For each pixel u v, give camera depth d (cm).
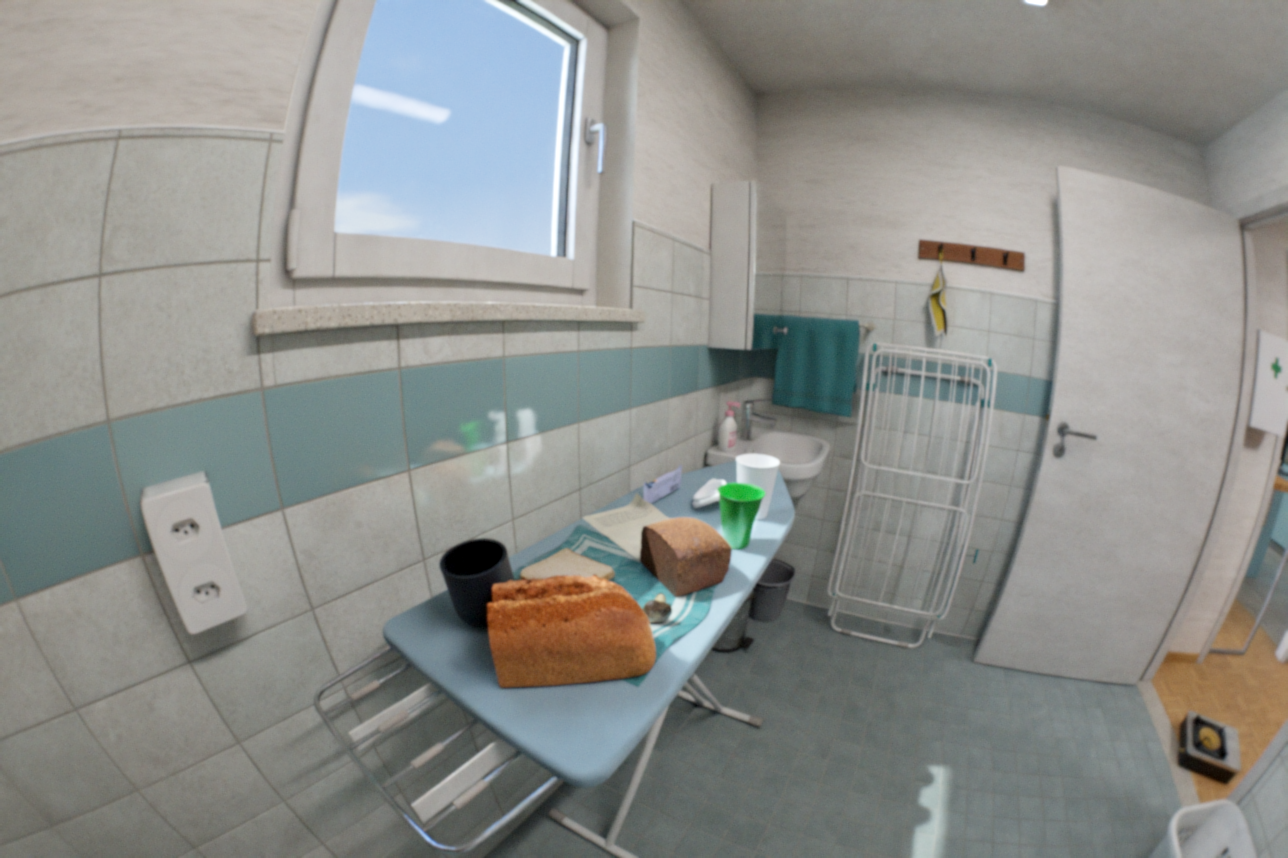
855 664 153.4
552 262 88.7
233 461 35.7
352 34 37.8
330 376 46.0
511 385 74.2
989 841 64.4
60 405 15.6
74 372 16.9
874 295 157.4
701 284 133.5
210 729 29.2
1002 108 107.2
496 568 49.4
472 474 69.4
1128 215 79.3
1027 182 112.0
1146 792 47.4
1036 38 64.2
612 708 41.0
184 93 18.8
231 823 27.0
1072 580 114.2
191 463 30.9
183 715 26.2
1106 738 78.3
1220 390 66.5
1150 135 69.4
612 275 103.4
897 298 152.8
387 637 47.8
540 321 77.7
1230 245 50.5
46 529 13.7
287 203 41.9
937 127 125.2
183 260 26.3
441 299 69.4
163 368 26.8
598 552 74.5
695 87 112.3
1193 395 75.6
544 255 86.3
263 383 38.2
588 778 32.3
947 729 111.4
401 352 54.7
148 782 17.9
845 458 177.5
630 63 87.2
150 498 23.9
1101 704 94.3
